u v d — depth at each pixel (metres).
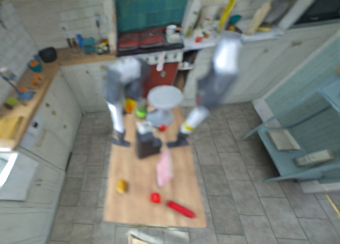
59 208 1.650
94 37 1.604
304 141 1.385
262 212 1.337
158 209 0.640
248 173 1.535
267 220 1.300
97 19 1.434
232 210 1.381
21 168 1.052
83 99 2.062
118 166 0.782
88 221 1.529
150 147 0.659
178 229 1.369
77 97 2.023
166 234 1.362
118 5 1.342
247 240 1.249
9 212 0.993
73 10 1.392
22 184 1.066
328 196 1.323
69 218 1.575
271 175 1.490
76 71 1.645
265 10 1.084
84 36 1.601
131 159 0.792
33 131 1.201
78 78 1.734
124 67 0.445
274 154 1.377
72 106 1.960
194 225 0.588
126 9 1.366
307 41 1.257
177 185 0.682
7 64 1.333
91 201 1.636
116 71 0.414
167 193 0.670
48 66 1.528
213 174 1.585
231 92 1.816
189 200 0.640
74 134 2.033
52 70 1.468
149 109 0.970
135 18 1.427
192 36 1.392
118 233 1.428
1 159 1.155
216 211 1.397
